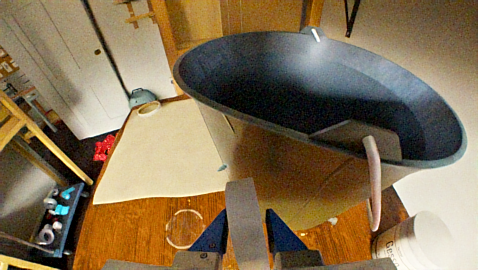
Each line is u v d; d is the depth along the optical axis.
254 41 0.230
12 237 0.647
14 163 0.913
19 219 0.933
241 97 0.288
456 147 0.080
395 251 0.201
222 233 0.099
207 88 0.207
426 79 0.212
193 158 0.395
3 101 0.599
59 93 1.340
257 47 0.238
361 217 0.300
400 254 0.191
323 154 0.085
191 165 0.383
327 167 0.098
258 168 0.142
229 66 0.234
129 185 0.363
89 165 1.670
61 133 2.206
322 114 0.319
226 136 0.134
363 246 0.270
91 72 1.294
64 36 0.933
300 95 0.312
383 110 0.211
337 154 0.080
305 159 0.098
